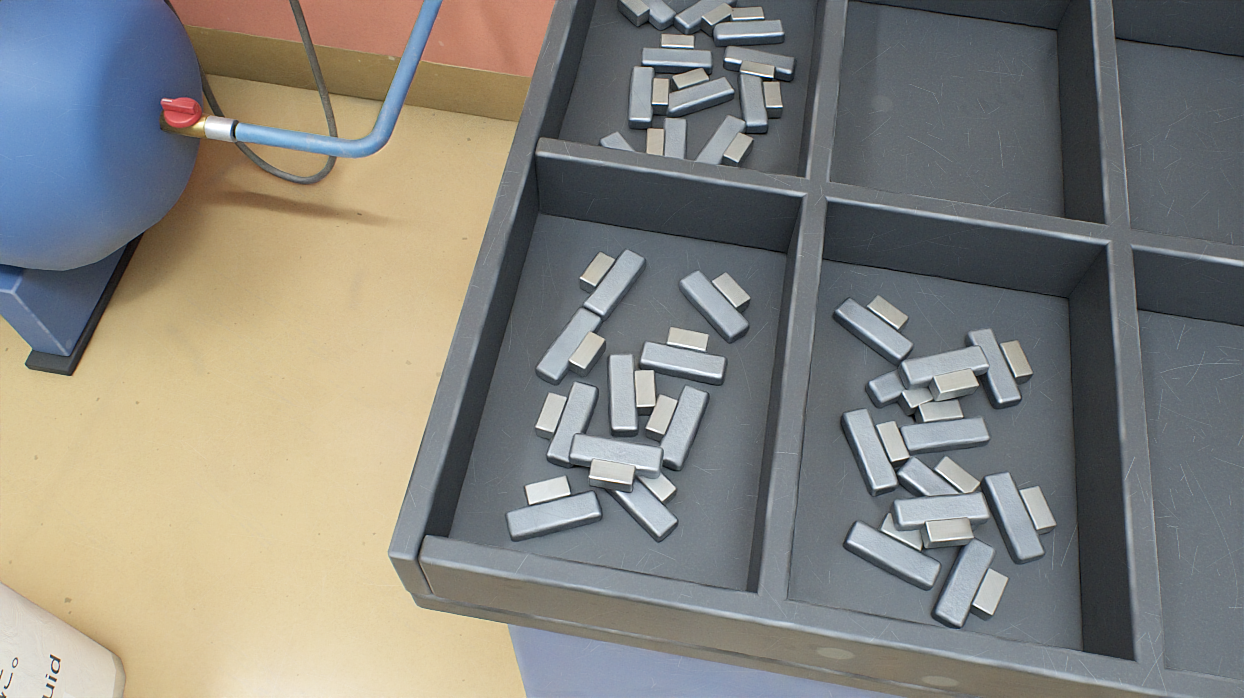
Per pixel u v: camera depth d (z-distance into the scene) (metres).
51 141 1.043
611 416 0.394
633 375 0.402
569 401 0.396
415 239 1.490
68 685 1.034
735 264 0.438
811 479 0.390
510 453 0.392
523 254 0.429
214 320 1.413
